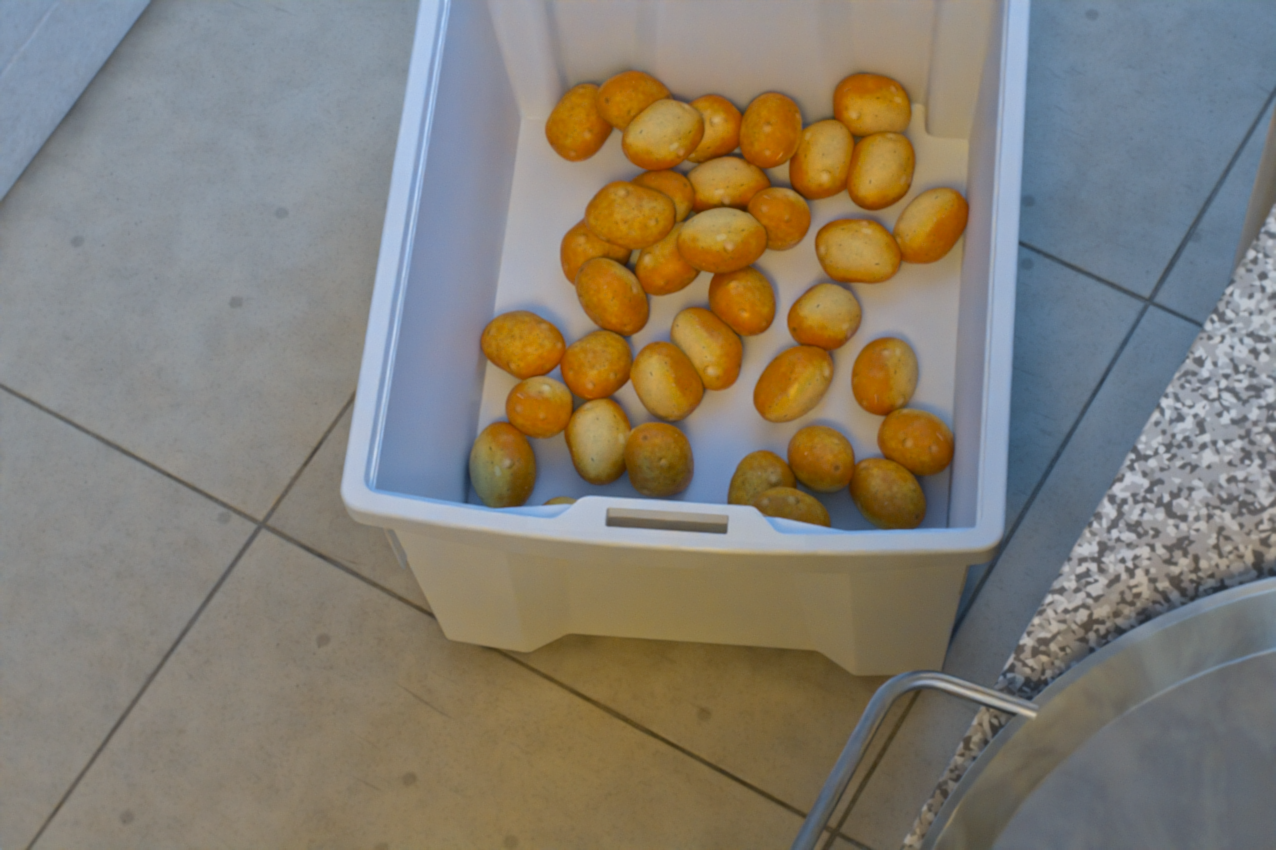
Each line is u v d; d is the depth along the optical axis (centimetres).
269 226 206.1
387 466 171.1
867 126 202.3
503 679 188.7
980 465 165.9
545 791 184.9
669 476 190.0
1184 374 95.7
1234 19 209.0
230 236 205.9
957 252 201.0
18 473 198.1
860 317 196.5
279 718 188.5
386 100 210.5
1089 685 89.0
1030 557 190.4
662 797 184.3
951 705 185.9
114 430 199.2
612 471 191.7
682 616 184.0
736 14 196.6
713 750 185.5
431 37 180.0
